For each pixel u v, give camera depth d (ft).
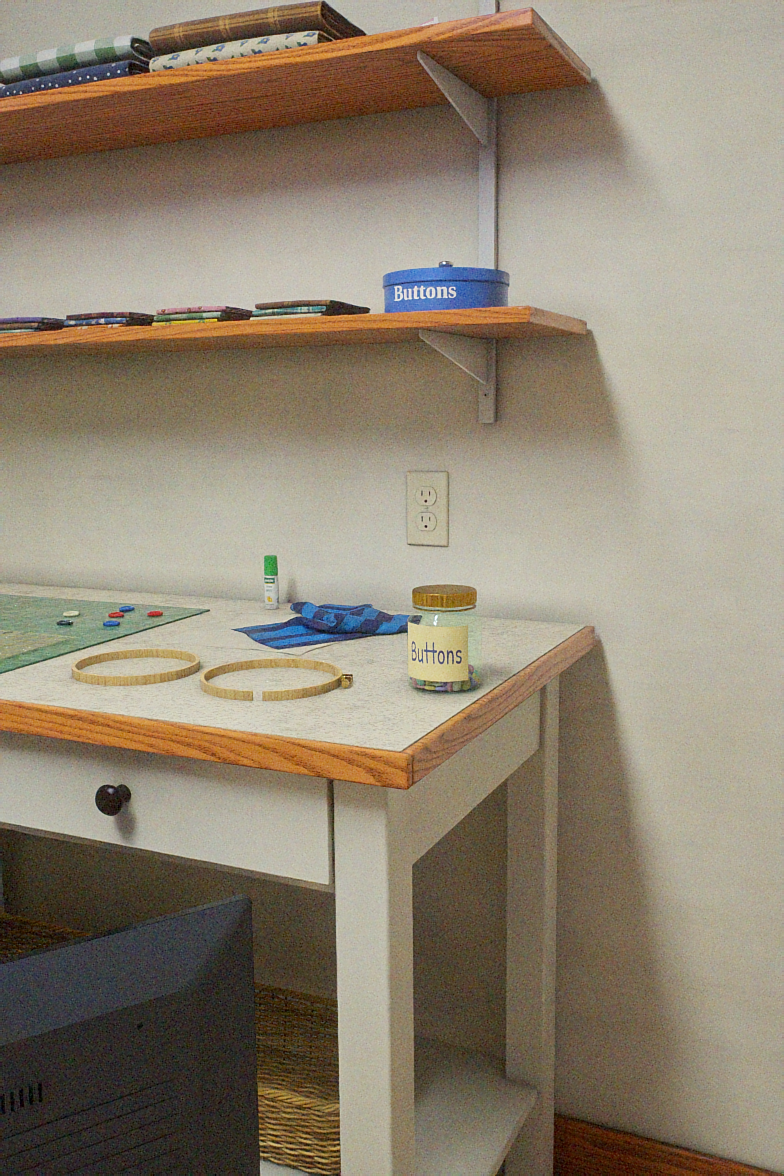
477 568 5.445
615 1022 5.484
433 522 5.485
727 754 5.054
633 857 5.319
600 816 5.360
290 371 5.731
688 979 5.290
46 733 3.827
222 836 3.710
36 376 6.452
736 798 5.065
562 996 5.588
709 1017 5.273
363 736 3.430
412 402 5.464
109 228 6.082
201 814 3.735
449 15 5.104
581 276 5.020
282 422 5.795
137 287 6.060
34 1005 3.129
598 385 5.059
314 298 5.610
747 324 4.748
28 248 6.341
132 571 6.361
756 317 4.728
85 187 6.110
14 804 4.103
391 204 5.360
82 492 6.432
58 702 3.880
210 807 3.714
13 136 5.620
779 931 5.070
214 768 3.683
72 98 4.992
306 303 4.788
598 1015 5.518
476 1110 5.122
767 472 4.801
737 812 5.073
